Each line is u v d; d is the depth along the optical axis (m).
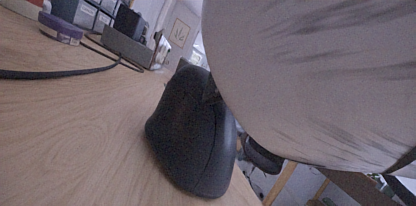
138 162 0.069
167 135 0.084
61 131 0.050
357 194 0.477
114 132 0.076
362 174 0.492
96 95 0.097
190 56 7.038
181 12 2.848
